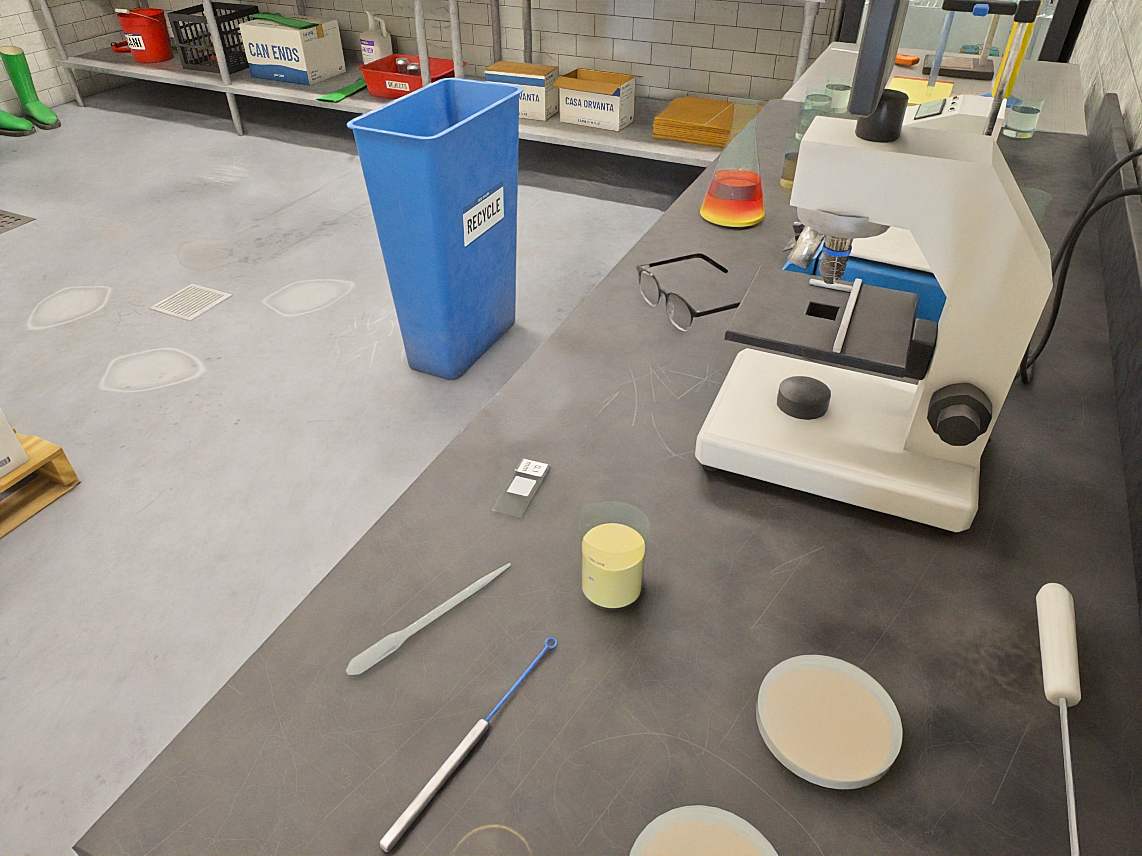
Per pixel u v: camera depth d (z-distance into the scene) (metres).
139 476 2.100
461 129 2.030
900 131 0.582
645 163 3.888
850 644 0.592
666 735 0.536
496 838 0.483
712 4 3.550
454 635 0.602
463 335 2.382
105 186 3.713
